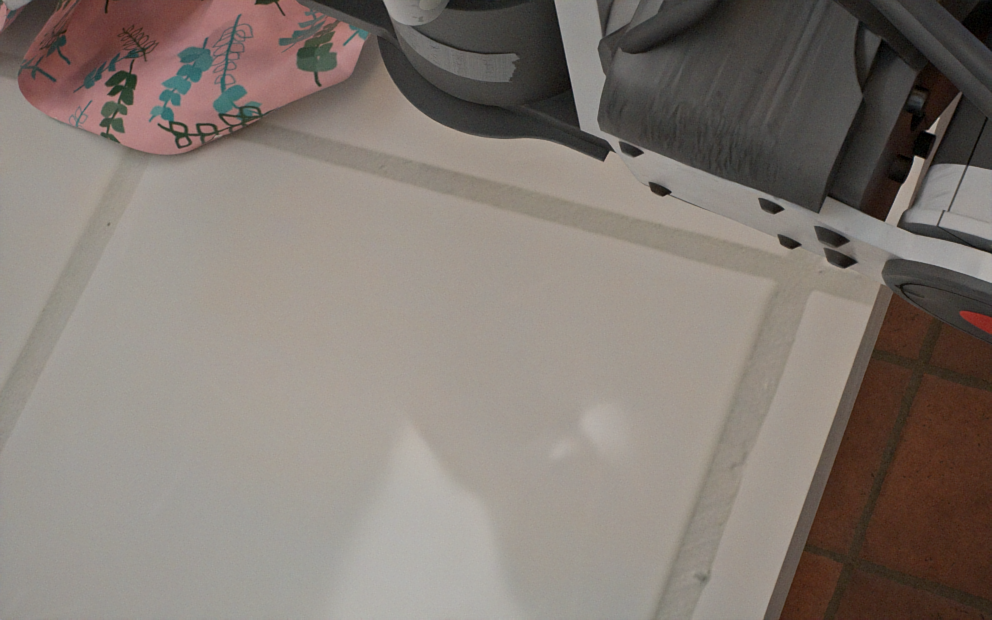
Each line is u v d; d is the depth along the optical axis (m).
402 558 0.629
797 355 0.632
